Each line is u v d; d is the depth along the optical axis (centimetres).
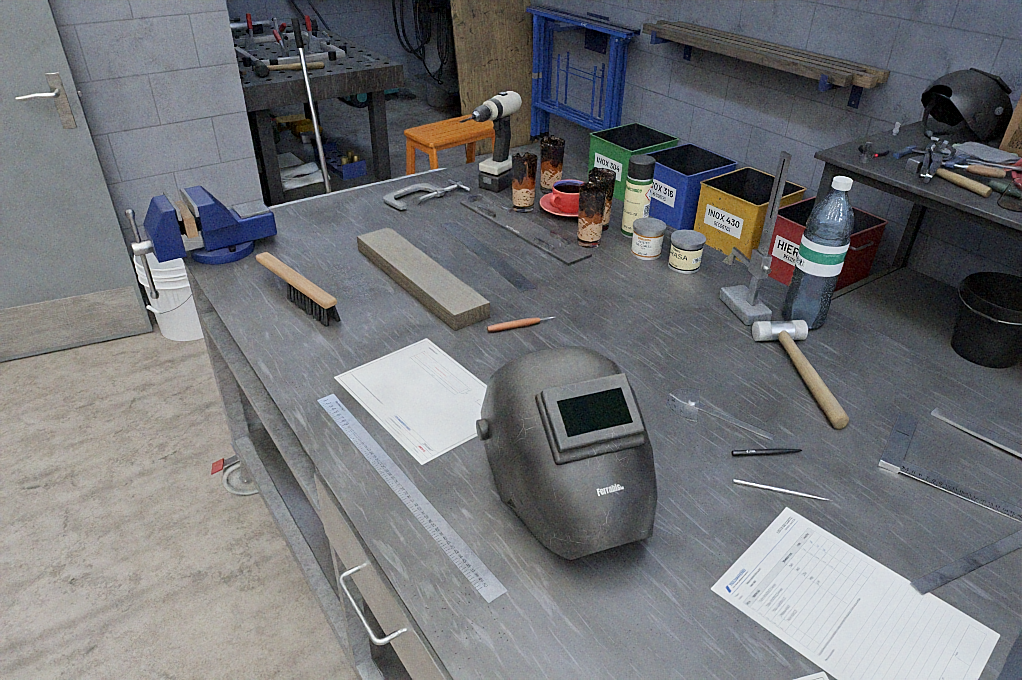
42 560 211.1
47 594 201.6
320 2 581.6
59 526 221.6
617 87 418.2
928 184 223.5
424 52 526.5
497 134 205.0
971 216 213.6
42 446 250.8
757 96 356.6
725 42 338.0
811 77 303.5
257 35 407.8
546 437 95.8
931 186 222.2
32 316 285.3
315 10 526.8
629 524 95.1
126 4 265.7
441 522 106.5
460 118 364.8
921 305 288.7
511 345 144.8
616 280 167.2
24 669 183.3
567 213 196.0
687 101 394.4
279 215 194.1
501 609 94.6
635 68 419.0
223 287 162.2
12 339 286.7
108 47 268.9
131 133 287.0
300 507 197.0
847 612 94.8
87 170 266.4
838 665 88.6
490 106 195.7
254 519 224.9
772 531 105.9
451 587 97.3
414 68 641.0
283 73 340.9
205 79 293.0
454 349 143.4
